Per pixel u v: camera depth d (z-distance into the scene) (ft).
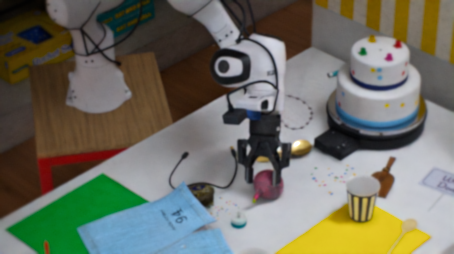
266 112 9.078
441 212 9.158
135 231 8.991
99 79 10.881
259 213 9.179
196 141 9.989
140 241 8.909
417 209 9.193
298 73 10.859
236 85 9.201
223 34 9.535
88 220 9.114
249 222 9.090
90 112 11.024
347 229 8.981
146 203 9.265
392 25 10.517
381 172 9.561
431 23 10.176
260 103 8.912
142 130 10.780
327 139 9.796
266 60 9.014
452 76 10.257
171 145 9.947
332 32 11.111
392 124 9.762
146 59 11.807
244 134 10.066
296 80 10.761
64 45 14.830
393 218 9.083
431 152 9.812
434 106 10.379
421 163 9.687
